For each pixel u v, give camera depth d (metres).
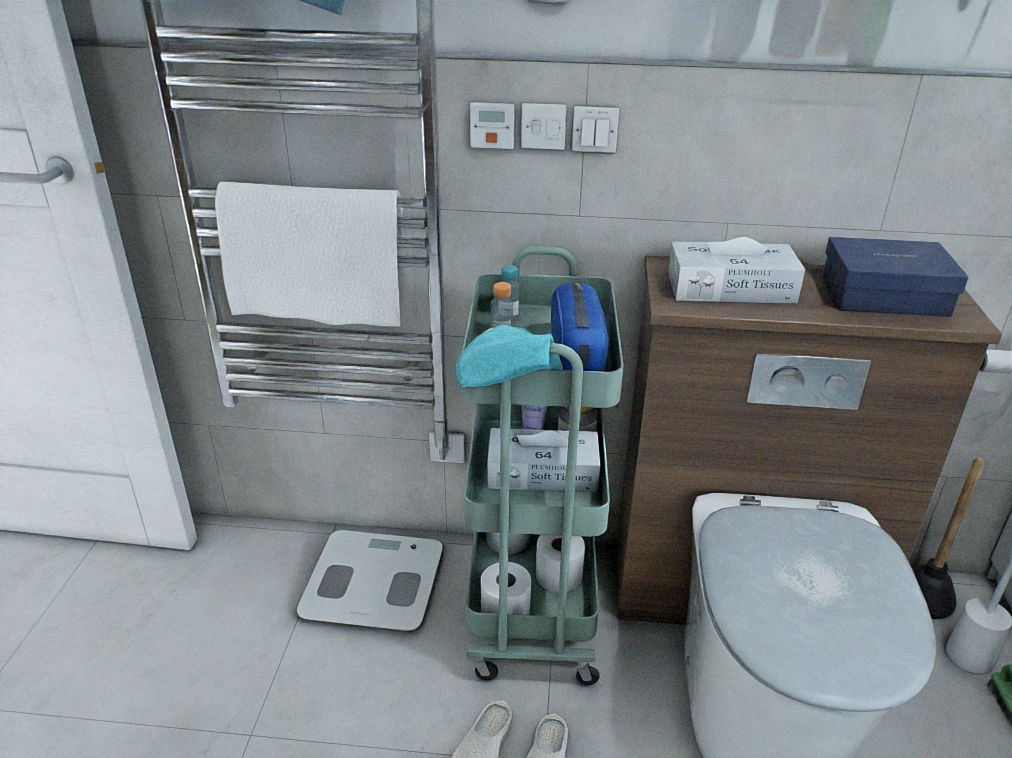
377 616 1.937
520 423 1.916
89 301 1.761
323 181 1.721
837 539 1.543
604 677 1.831
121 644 1.890
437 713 1.749
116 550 2.142
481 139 1.630
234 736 1.698
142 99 1.666
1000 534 2.036
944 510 2.014
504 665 1.854
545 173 1.666
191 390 2.045
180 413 2.087
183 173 1.647
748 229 1.687
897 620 1.383
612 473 2.054
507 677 1.828
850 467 1.672
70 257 1.709
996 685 1.791
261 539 2.183
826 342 1.528
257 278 1.725
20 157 1.603
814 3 1.465
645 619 1.961
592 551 1.930
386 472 2.124
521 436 1.720
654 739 1.704
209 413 2.078
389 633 1.926
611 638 1.922
